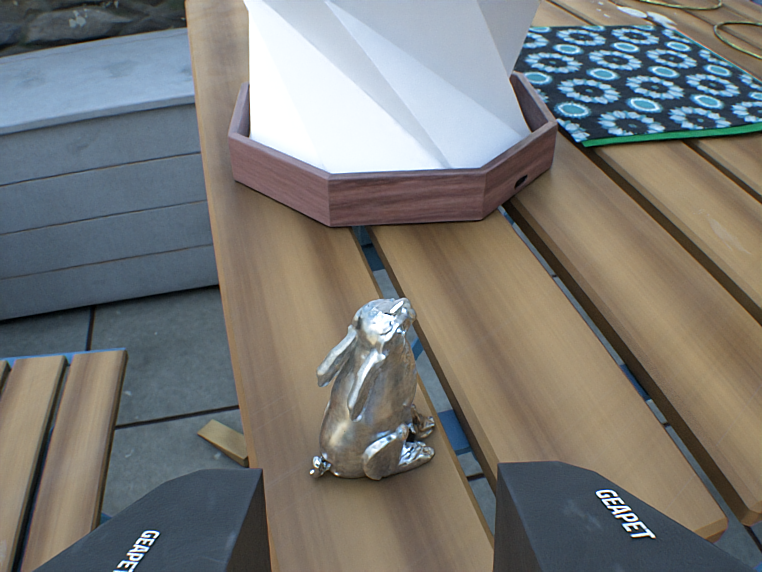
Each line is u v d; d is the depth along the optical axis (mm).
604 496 90
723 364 211
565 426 193
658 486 174
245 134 320
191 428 1114
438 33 243
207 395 1174
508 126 298
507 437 190
